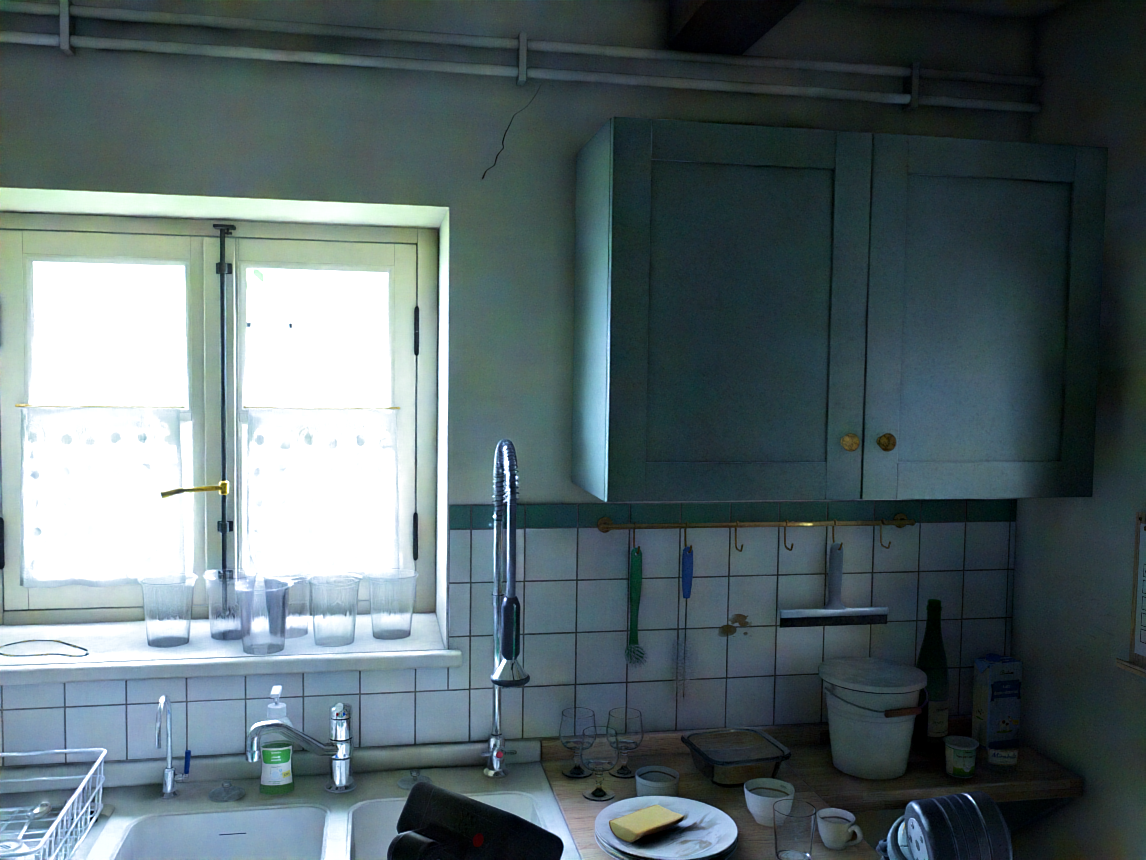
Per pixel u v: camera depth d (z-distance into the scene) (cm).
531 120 208.7
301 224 232.5
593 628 216.8
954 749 209.8
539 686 215.6
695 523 216.0
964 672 233.9
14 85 190.5
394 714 210.0
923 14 223.1
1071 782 210.5
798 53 218.4
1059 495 199.2
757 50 216.7
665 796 188.4
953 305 193.4
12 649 207.0
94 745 199.4
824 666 217.2
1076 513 214.3
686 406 184.8
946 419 194.6
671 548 219.0
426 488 241.4
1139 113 197.0
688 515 219.1
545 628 214.9
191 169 197.2
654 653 219.6
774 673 225.3
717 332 185.1
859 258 188.4
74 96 192.5
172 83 195.6
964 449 195.7
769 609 224.0
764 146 183.8
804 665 226.3
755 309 186.1
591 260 195.3
